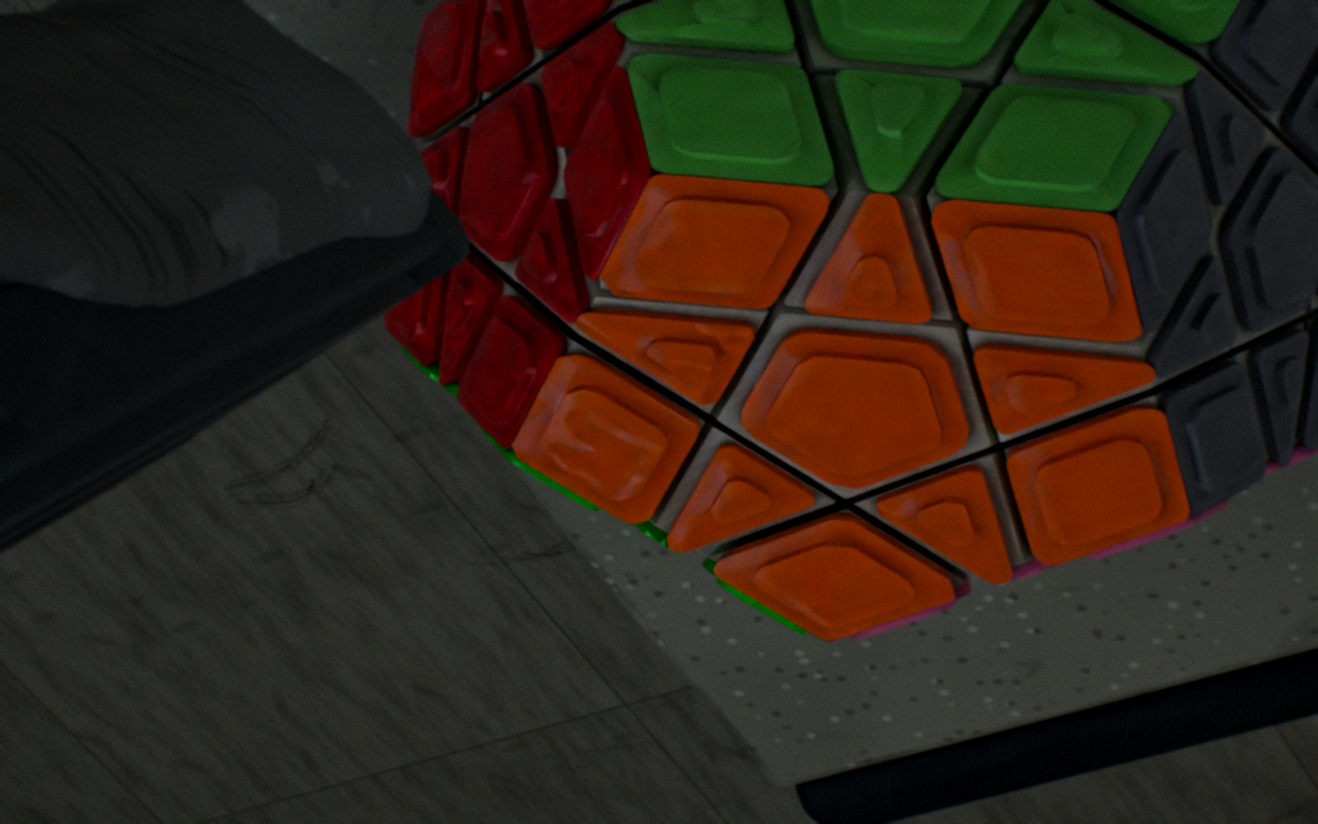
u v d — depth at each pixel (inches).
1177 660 11.53
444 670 57.22
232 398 2.52
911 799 12.27
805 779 12.31
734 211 7.19
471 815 60.01
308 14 10.04
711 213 7.20
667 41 7.46
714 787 58.42
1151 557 11.19
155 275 2.16
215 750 59.76
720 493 7.82
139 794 61.04
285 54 2.85
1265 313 7.87
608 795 59.02
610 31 7.49
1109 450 7.53
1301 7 7.70
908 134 7.23
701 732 57.40
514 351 7.80
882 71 7.40
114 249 2.10
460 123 8.70
